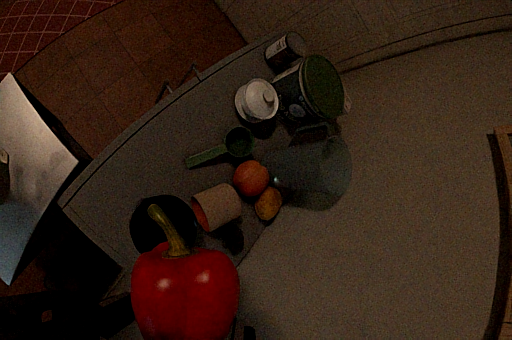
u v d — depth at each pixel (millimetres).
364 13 865
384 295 241
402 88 654
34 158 319
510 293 87
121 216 328
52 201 366
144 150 363
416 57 772
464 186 263
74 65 778
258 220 520
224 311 95
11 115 263
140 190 355
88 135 860
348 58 1134
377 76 882
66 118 775
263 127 542
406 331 176
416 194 335
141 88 1045
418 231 280
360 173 488
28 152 307
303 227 472
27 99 296
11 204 262
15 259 243
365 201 413
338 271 328
